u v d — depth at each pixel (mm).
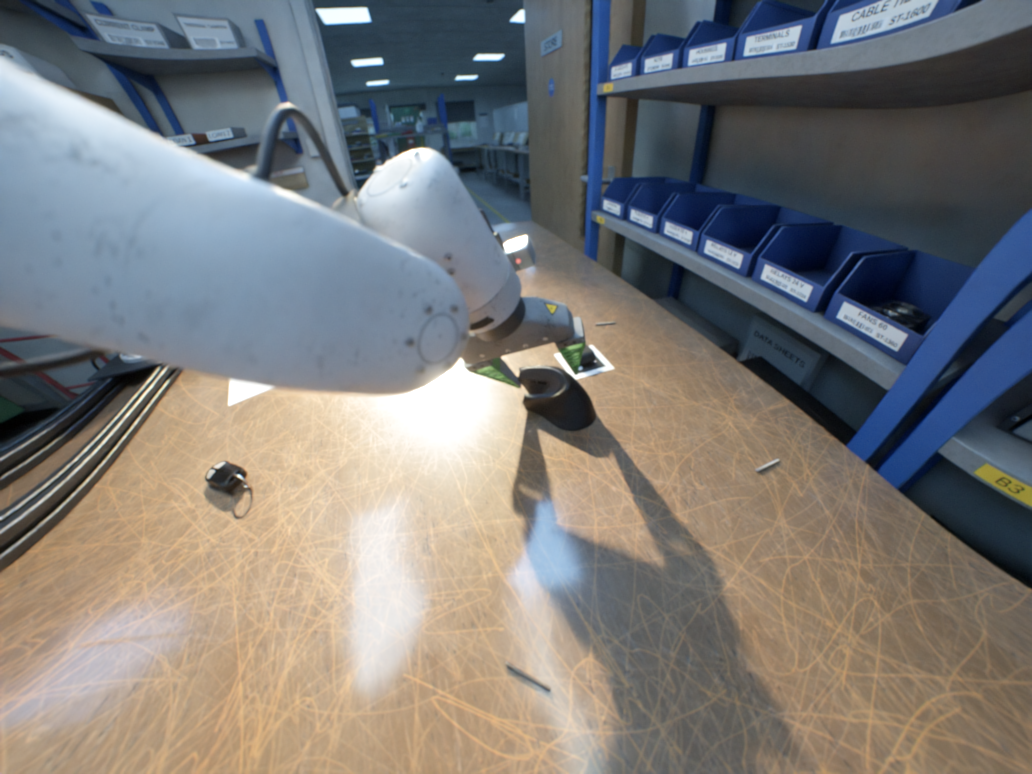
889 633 226
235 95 1226
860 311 423
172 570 278
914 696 195
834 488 347
